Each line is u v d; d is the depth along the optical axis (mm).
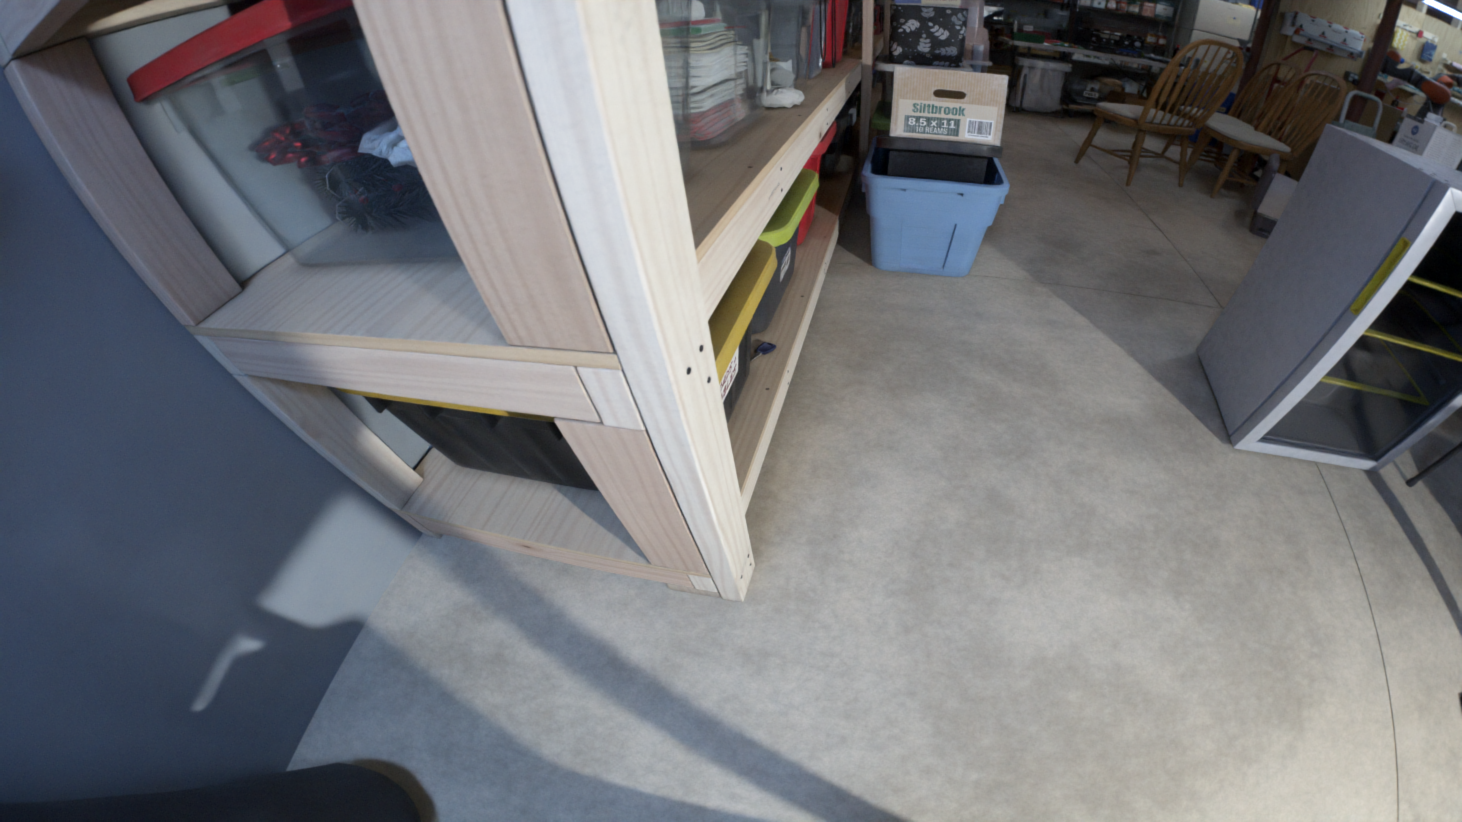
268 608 656
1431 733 470
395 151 429
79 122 271
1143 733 646
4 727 210
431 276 511
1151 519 967
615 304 343
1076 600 856
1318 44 2158
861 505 1052
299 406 672
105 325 405
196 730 475
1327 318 784
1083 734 665
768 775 667
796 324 1272
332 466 794
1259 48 2474
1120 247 1853
